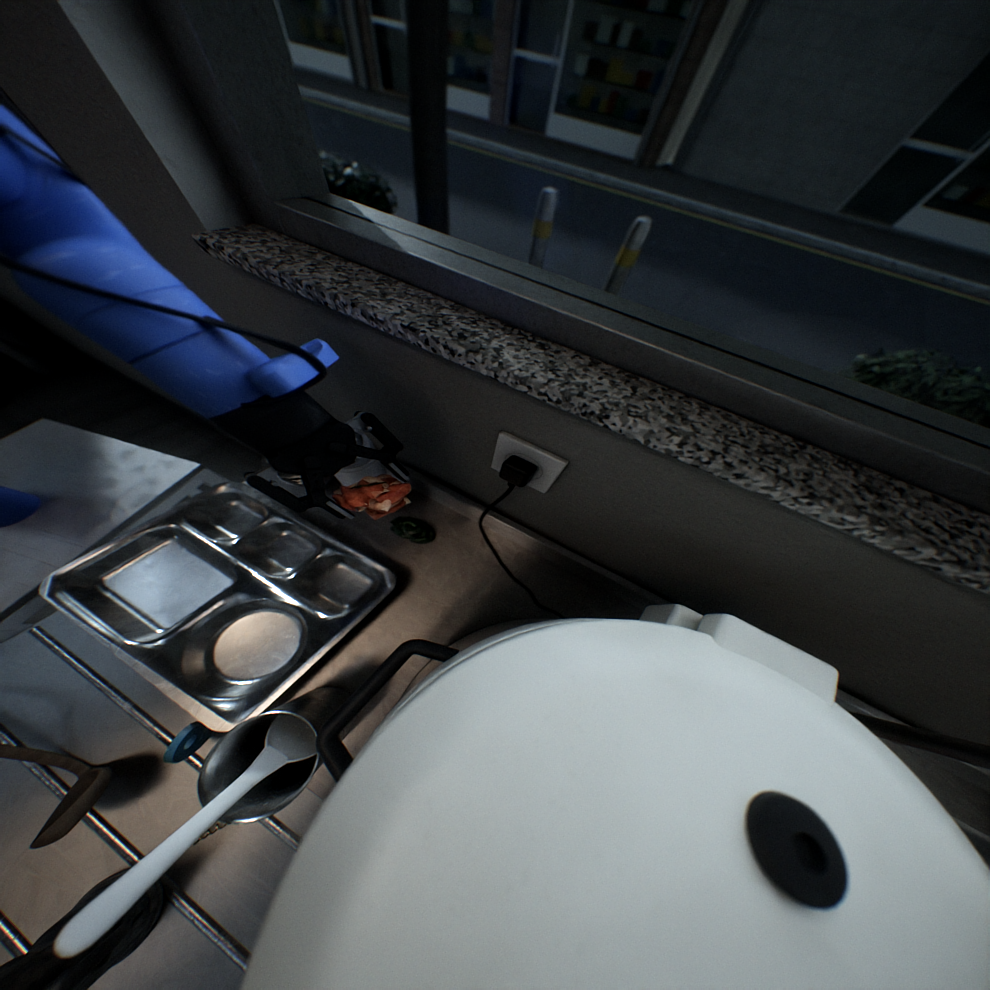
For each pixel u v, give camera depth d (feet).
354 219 0.960
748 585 1.172
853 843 0.523
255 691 1.289
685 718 0.602
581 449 0.990
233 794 0.913
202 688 1.289
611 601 1.802
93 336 0.571
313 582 1.627
